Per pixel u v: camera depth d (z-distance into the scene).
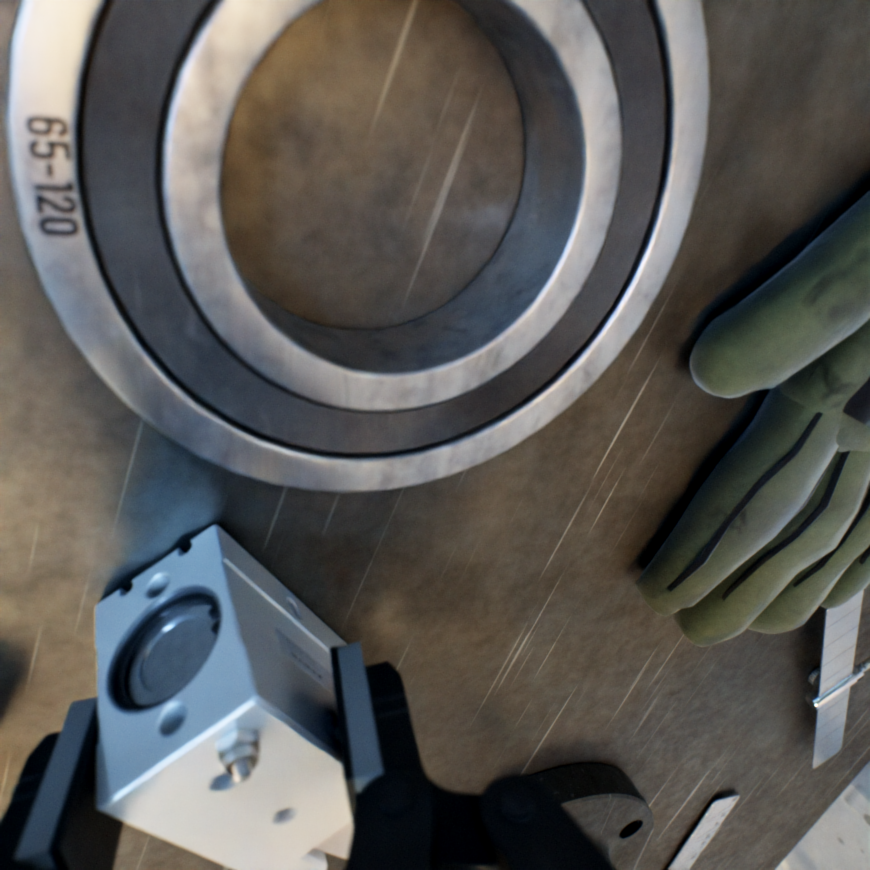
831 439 0.202
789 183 0.178
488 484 0.191
